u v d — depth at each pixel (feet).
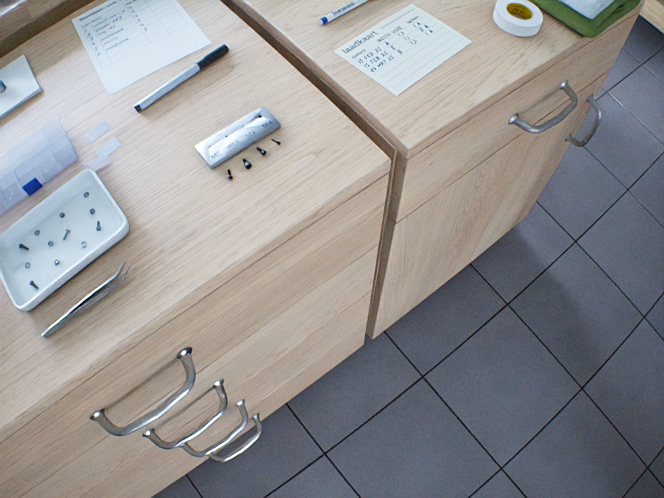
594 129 3.012
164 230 1.676
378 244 2.378
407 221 2.394
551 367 4.081
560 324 4.239
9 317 1.543
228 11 2.147
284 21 2.106
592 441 3.796
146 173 1.775
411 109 1.884
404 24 2.091
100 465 2.209
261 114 1.845
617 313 4.268
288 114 1.876
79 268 1.587
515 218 4.171
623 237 4.594
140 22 2.139
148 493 3.272
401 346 4.185
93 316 1.548
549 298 4.342
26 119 1.914
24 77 2.001
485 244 4.124
